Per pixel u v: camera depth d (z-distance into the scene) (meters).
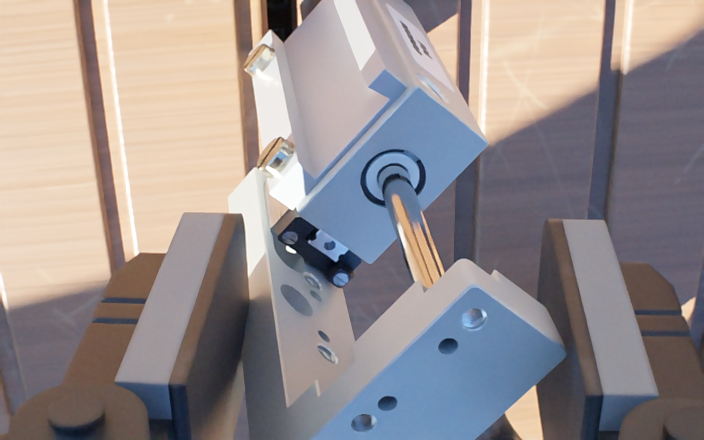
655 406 0.091
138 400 0.093
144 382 0.097
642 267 0.123
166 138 0.191
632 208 0.213
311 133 0.151
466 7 0.189
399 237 0.127
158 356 0.100
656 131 0.205
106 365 0.106
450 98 0.144
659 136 0.205
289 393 0.116
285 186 0.141
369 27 0.149
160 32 0.181
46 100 0.184
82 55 0.182
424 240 0.123
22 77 0.182
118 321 0.114
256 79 0.172
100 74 0.186
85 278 0.203
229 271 0.120
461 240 0.213
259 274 0.138
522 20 0.190
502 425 0.206
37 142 0.188
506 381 0.106
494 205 0.208
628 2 0.191
